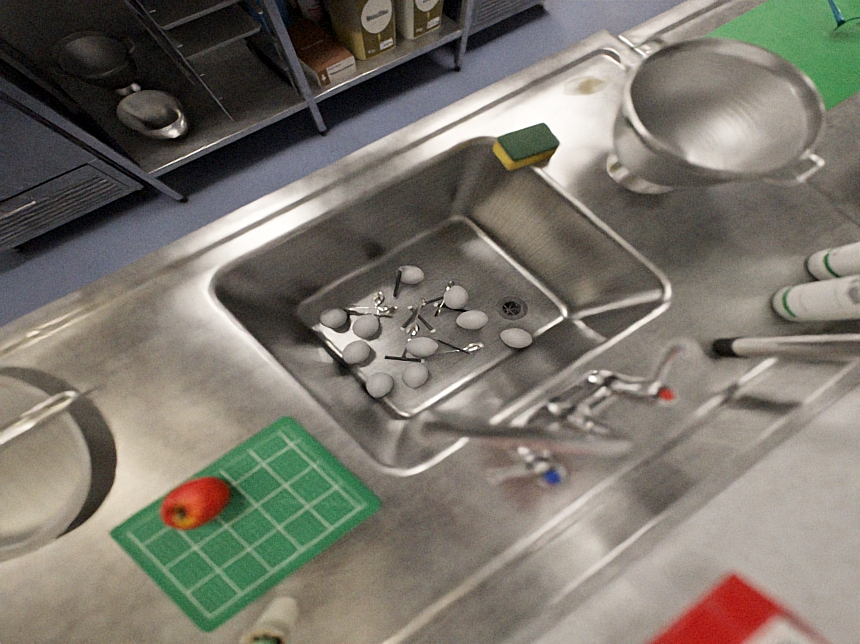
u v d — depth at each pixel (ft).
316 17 4.311
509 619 1.088
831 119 1.790
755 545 0.948
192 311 1.426
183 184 4.610
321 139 4.849
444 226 2.598
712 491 1.150
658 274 1.584
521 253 2.429
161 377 1.369
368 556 1.284
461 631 1.148
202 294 1.441
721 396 1.461
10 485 1.261
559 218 1.797
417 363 2.285
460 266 2.553
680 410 1.452
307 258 1.846
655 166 1.297
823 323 1.543
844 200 1.668
